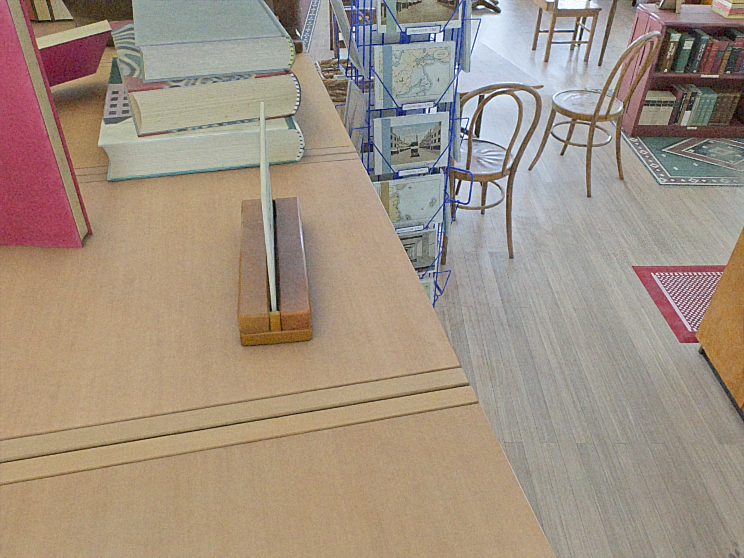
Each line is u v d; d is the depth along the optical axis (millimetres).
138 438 376
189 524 331
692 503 2046
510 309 2823
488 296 2895
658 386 2462
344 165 666
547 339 2667
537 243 3259
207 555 317
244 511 338
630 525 1978
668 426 2302
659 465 2163
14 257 520
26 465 358
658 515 2008
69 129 723
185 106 618
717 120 4294
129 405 395
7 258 518
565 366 2540
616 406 2374
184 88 608
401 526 332
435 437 380
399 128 1427
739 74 4098
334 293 490
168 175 641
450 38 1451
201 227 562
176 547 320
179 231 556
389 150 1444
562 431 2272
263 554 318
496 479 357
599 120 3487
